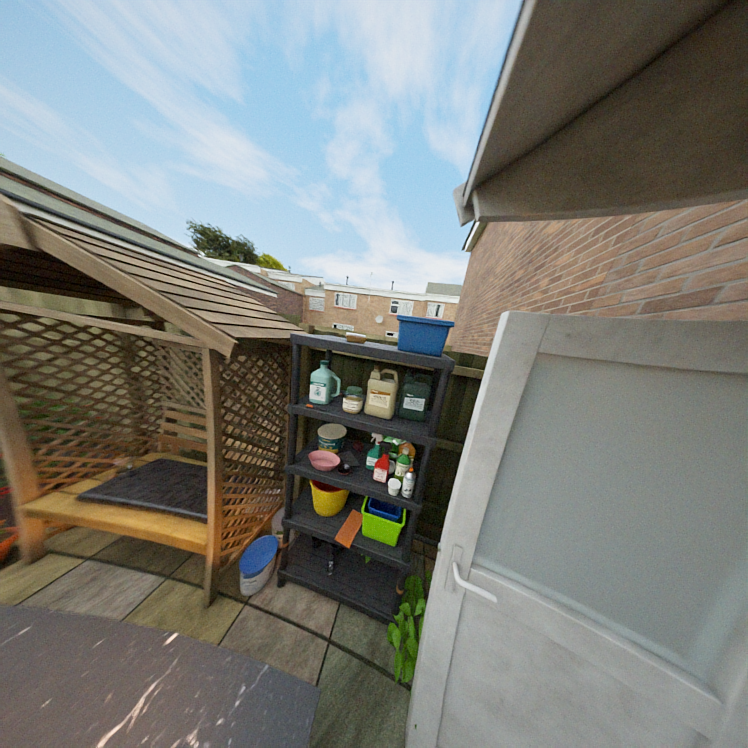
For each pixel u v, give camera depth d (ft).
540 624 2.495
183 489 4.944
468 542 2.514
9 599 4.693
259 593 4.630
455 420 5.307
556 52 1.134
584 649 2.427
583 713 2.626
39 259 3.850
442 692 3.029
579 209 1.634
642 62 1.460
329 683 3.799
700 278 2.986
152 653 2.227
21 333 7.624
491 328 9.896
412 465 4.196
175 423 6.588
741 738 2.249
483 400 2.132
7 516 5.891
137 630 2.347
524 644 2.650
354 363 5.577
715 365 1.723
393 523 3.903
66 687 2.129
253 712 1.988
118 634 2.335
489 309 10.831
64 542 5.464
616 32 1.215
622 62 1.382
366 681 3.860
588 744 2.680
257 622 4.279
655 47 1.419
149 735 1.934
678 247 3.300
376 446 4.105
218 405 3.490
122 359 5.362
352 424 3.498
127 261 3.282
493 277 11.356
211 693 2.052
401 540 4.255
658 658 2.340
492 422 2.157
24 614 2.506
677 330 1.717
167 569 4.945
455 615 2.762
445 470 5.644
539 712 2.765
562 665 2.580
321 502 4.334
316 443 4.870
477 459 2.278
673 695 2.307
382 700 3.748
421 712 3.179
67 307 7.262
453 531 2.534
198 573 4.883
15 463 4.578
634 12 1.185
